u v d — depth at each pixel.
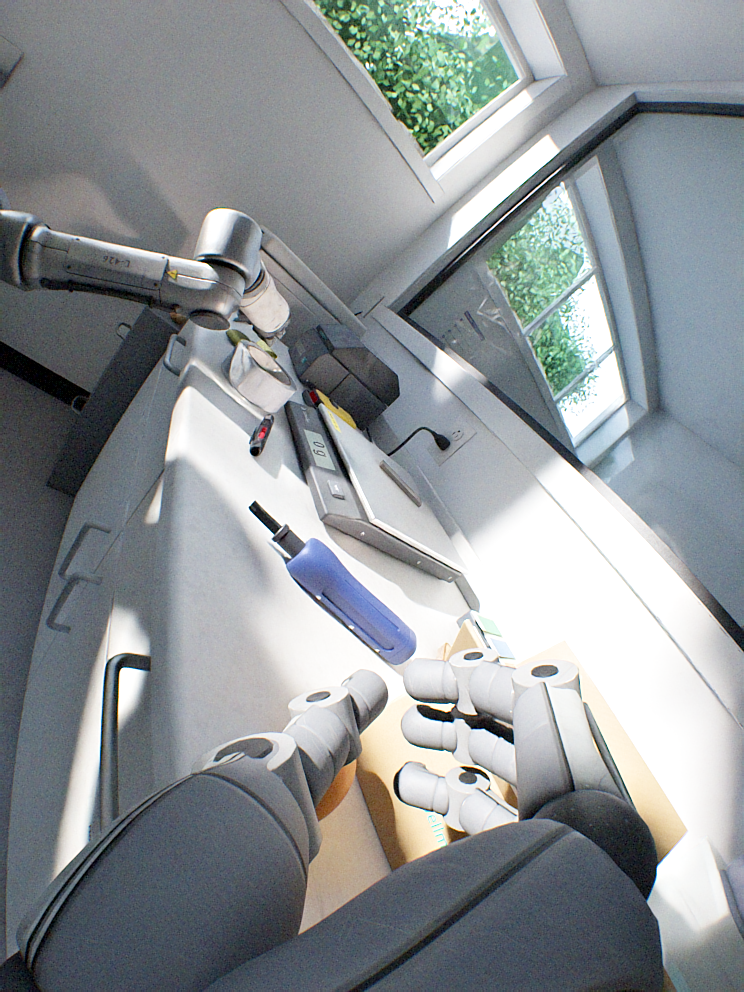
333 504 0.419
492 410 0.795
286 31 0.789
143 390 0.820
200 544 0.248
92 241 0.324
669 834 0.198
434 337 1.099
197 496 0.280
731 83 0.663
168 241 1.113
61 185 0.859
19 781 0.418
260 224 1.188
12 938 0.257
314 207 1.209
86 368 1.274
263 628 0.240
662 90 0.834
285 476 0.429
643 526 0.547
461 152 1.249
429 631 0.439
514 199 1.128
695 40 0.645
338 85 0.948
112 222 1.000
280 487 0.401
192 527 0.253
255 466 0.389
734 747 0.328
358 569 0.411
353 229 1.307
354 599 0.305
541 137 1.177
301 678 0.234
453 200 1.335
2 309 1.005
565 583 0.569
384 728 0.207
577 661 0.311
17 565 0.806
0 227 0.264
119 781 0.209
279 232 1.229
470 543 0.714
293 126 1.001
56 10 0.525
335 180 1.165
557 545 0.603
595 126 0.996
